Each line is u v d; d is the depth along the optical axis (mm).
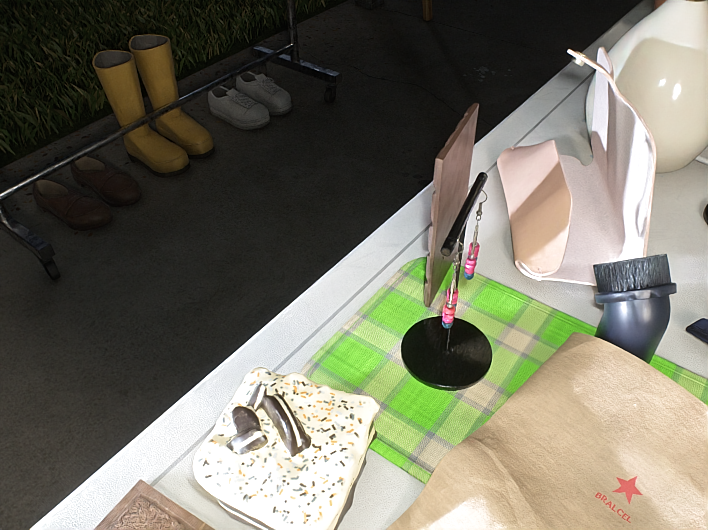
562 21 2679
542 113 619
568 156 551
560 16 2721
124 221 1683
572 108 626
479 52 2449
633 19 800
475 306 421
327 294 435
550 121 607
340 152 1921
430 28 2633
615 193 464
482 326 407
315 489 283
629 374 352
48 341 1369
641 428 333
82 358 1333
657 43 482
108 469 338
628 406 340
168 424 359
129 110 1743
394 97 2180
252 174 1840
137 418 1219
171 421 360
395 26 2654
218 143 1971
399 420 356
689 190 520
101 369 1310
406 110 2110
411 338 395
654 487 312
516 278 445
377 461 340
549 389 354
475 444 324
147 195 1770
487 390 370
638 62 491
